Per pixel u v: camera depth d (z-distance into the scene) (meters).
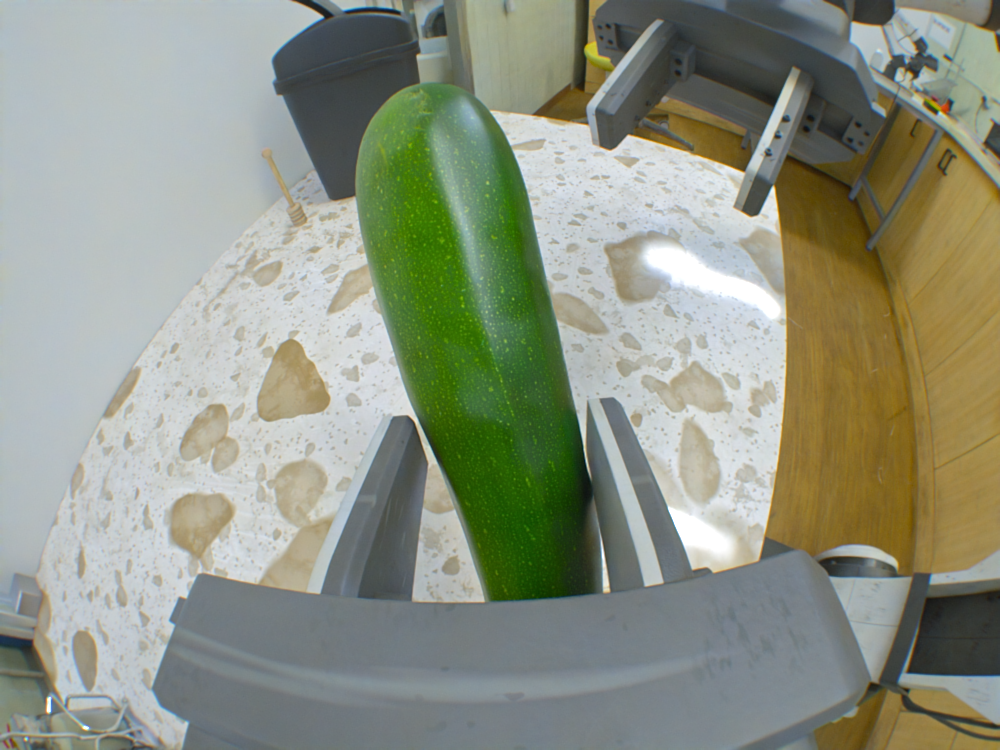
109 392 0.299
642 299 0.321
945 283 0.827
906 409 0.959
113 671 0.159
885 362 1.066
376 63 0.287
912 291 1.065
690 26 0.092
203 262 0.380
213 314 0.349
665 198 0.396
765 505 0.227
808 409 1.007
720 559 0.214
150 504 0.245
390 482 0.080
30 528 0.191
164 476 0.259
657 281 0.331
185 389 0.303
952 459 0.670
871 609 0.209
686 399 0.272
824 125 0.094
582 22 1.914
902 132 1.051
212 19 0.216
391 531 0.076
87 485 0.251
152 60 0.188
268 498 0.250
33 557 0.189
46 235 0.172
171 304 0.356
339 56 0.272
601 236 0.363
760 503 0.228
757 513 0.225
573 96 2.191
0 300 0.139
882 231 1.252
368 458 0.086
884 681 0.146
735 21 0.078
